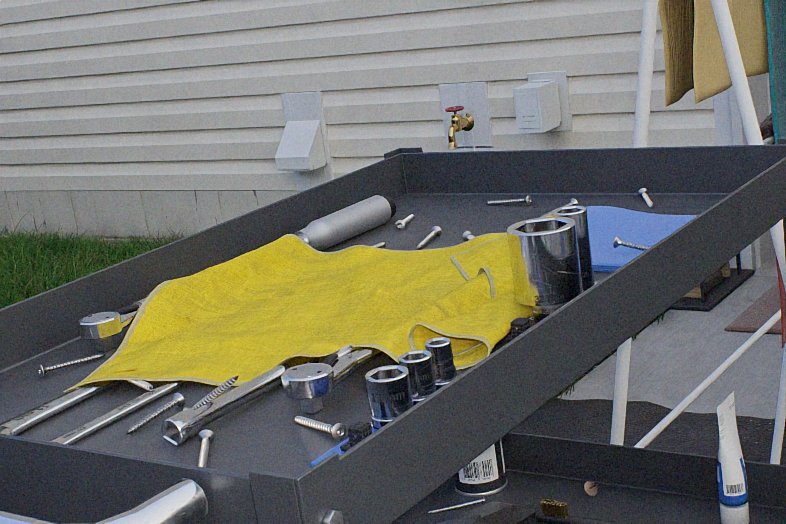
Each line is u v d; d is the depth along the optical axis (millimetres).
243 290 1071
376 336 852
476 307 910
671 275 899
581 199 1245
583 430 2714
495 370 710
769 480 1240
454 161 1340
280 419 786
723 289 3469
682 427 2656
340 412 783
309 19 4290
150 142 4888
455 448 679
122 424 817
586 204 1222
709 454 2513
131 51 4807
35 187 5342
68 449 664
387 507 630
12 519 595
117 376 879
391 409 716
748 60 1500
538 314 869
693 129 3636
